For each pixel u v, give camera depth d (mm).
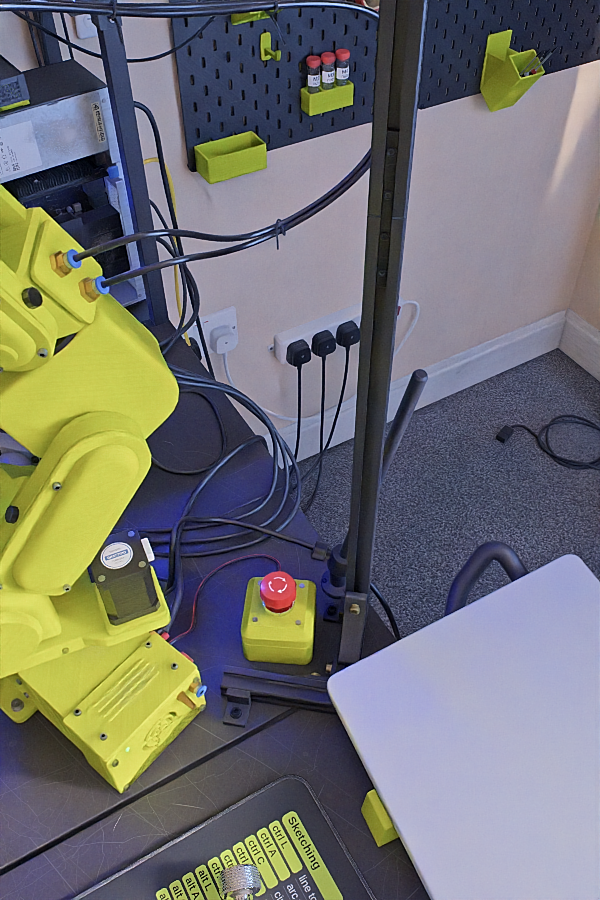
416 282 1703
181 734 668
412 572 1665
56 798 633
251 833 610
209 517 781
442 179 1546
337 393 1810
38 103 826
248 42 1152
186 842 606
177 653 643
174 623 739
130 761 617
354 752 656
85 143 883
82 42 1049
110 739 596
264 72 1196
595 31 1483
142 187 895
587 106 1622
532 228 1787
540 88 1523
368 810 605
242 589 764
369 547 622
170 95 1158
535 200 1729
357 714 628
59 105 840
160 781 642
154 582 661
